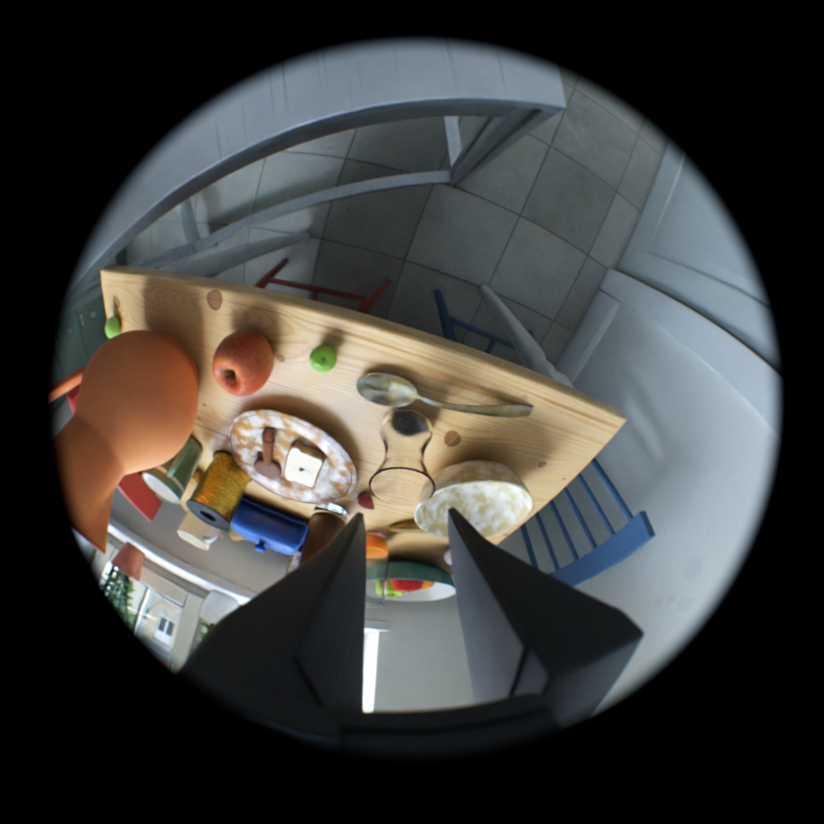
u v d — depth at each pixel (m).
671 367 0.534
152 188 0.134
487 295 0.809
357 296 0.761
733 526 0.258
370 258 0.863
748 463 0.266
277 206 0.624
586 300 0.906
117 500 0.480
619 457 0.660
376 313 0.988
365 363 0.269
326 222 0.779
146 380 0.174
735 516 0.261
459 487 0.375
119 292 0.200
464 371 0.271
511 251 0.827
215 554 0.552
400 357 0.264
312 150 0.613
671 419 0.509
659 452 0.524
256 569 0.577
